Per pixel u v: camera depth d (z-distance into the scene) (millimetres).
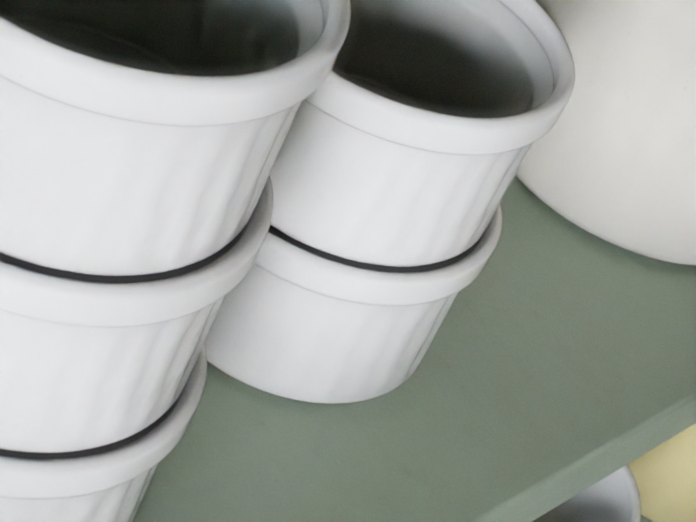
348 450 501
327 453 497
